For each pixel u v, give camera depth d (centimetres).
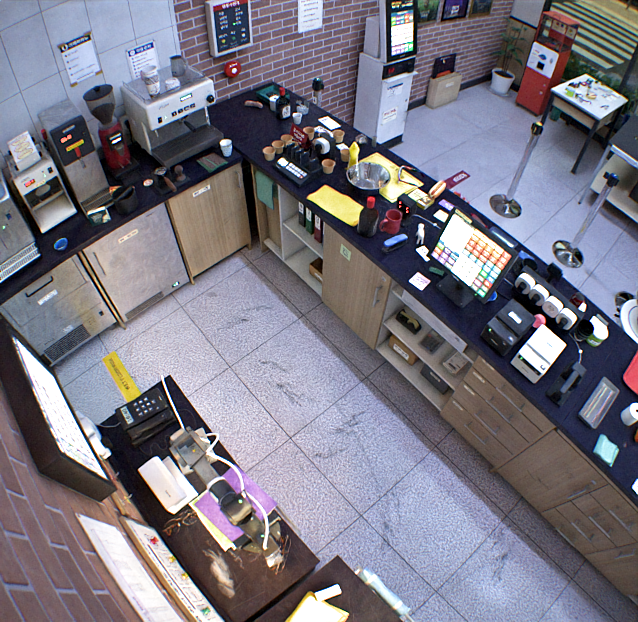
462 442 256.0
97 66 208.2
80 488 92.1
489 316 197.0
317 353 286.1
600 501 173.2
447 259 188.6
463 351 206.9
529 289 191.9
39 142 196.2
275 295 309.5
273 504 149.8
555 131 457.6
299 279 317.8
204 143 244.2
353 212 229.0
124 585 76.1
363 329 271.0
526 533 224.7
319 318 300.5
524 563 214.9
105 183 230.6
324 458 249.0
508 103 484.2
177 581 111.2
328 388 273.1
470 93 489.3
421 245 218.8
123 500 121.0
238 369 277.7
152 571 102.7
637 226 375.0
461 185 384.3
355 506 234.3
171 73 223.2
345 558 218.1
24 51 169.4
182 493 142.1
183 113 224.2
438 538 224.6
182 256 286.5
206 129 251.5
